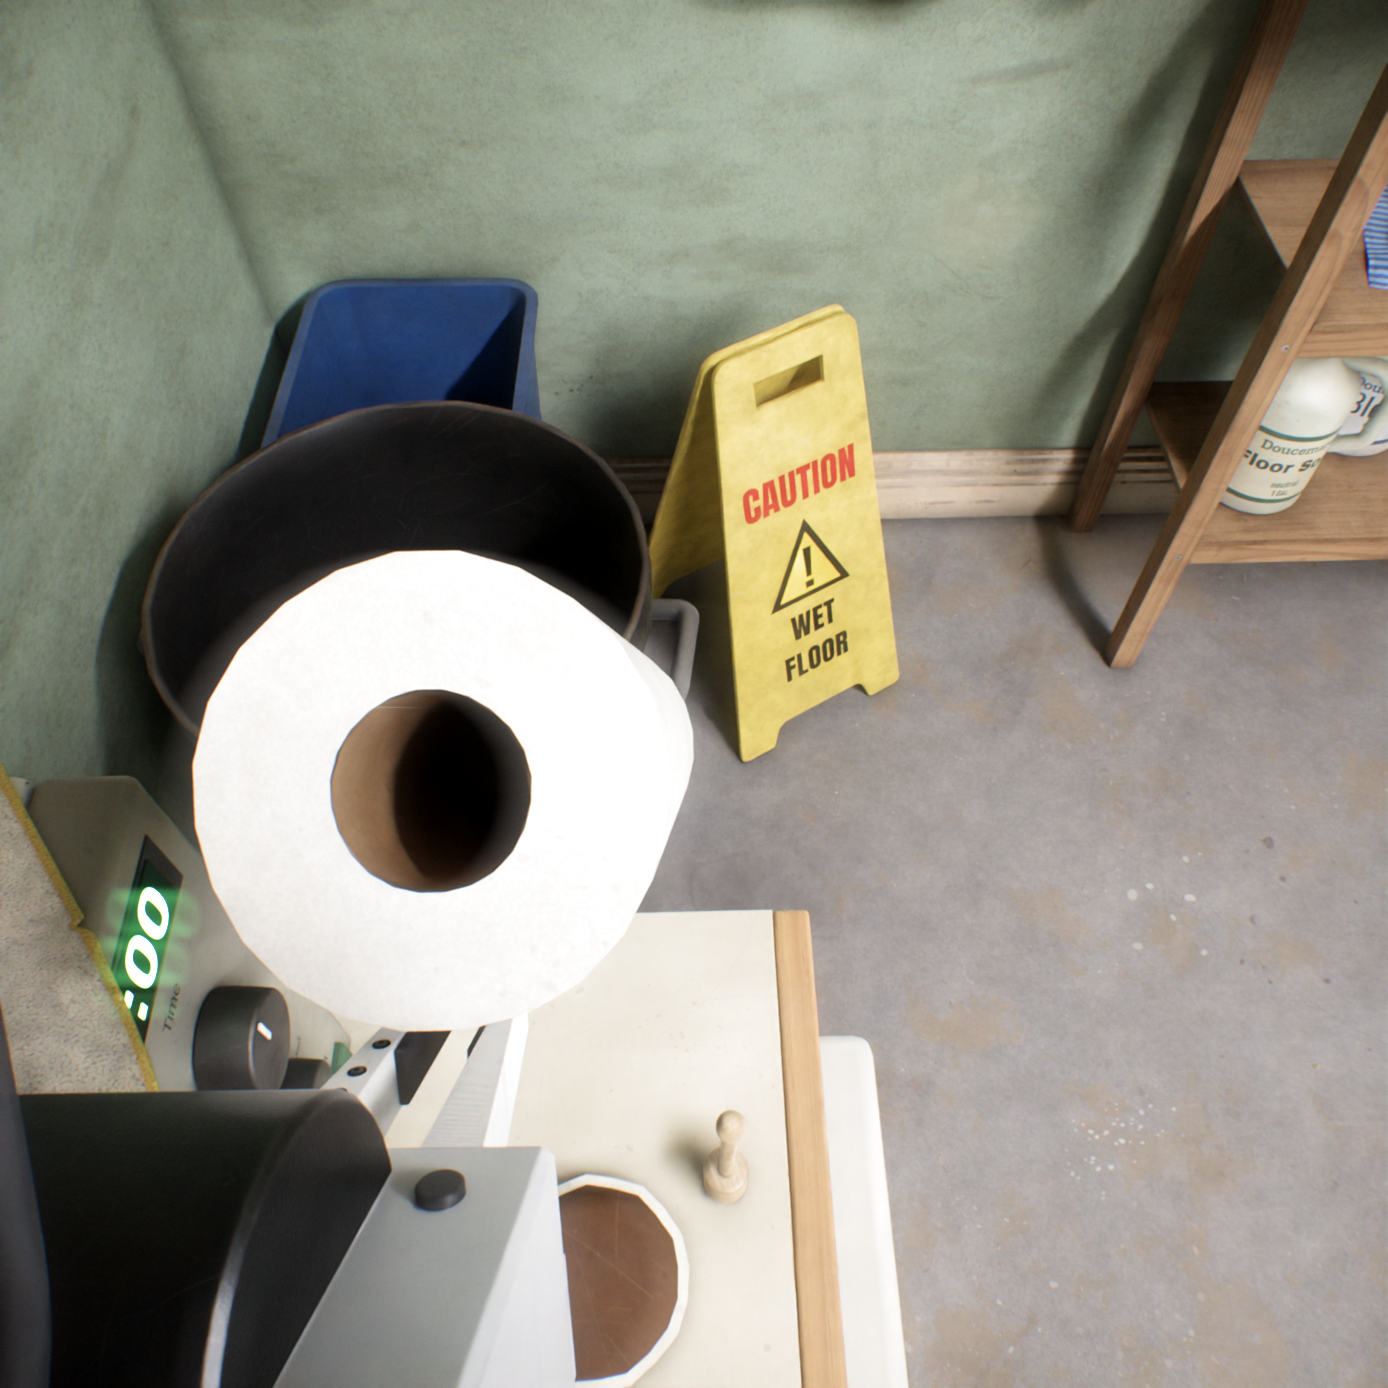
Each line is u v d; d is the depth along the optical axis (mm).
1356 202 1141
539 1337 133
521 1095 547
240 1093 125
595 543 1228
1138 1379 1254
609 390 1775
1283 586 1899
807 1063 554
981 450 1894
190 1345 99
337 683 220
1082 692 1780
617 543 1156
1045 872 1604
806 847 1629
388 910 219
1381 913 1565
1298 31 1349
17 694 1005
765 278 1614
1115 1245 1331
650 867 219
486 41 1339
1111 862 1612
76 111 1127
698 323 1675
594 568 1267
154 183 1290
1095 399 1812
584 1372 470
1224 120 1382
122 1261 103
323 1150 122
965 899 1582
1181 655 1819
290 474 1184
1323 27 1346
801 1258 505
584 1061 556
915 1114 1417
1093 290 1642
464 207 1513
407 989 219
